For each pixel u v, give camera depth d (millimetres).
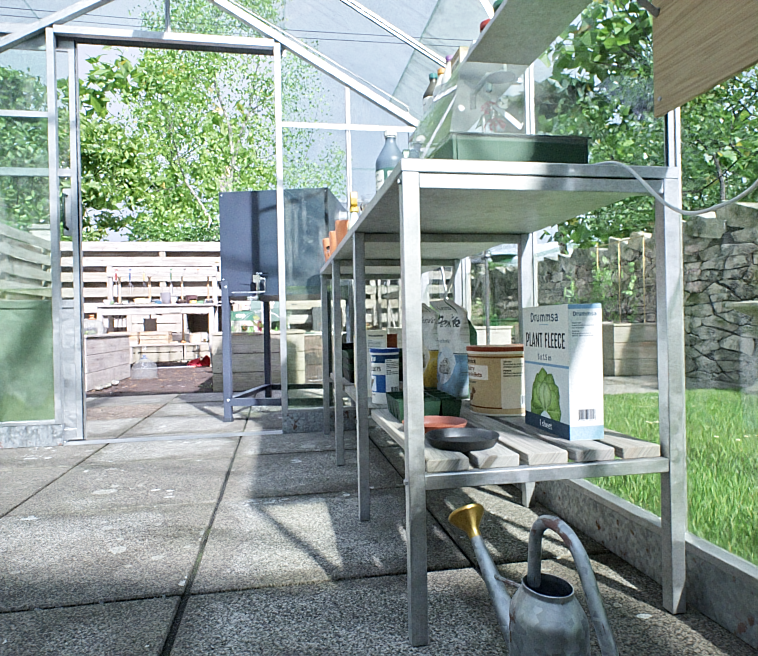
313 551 1322
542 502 1620
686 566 1045
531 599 772
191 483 1925
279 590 1135
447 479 935
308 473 2027
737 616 930
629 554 1217
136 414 3529
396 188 1037
